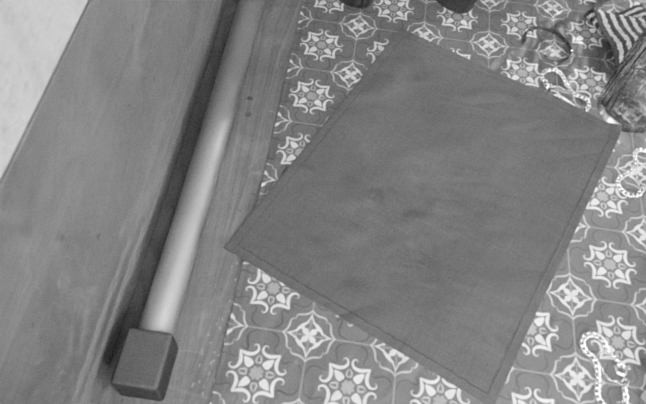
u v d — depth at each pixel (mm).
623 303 691
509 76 855
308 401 615
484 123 808
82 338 539
